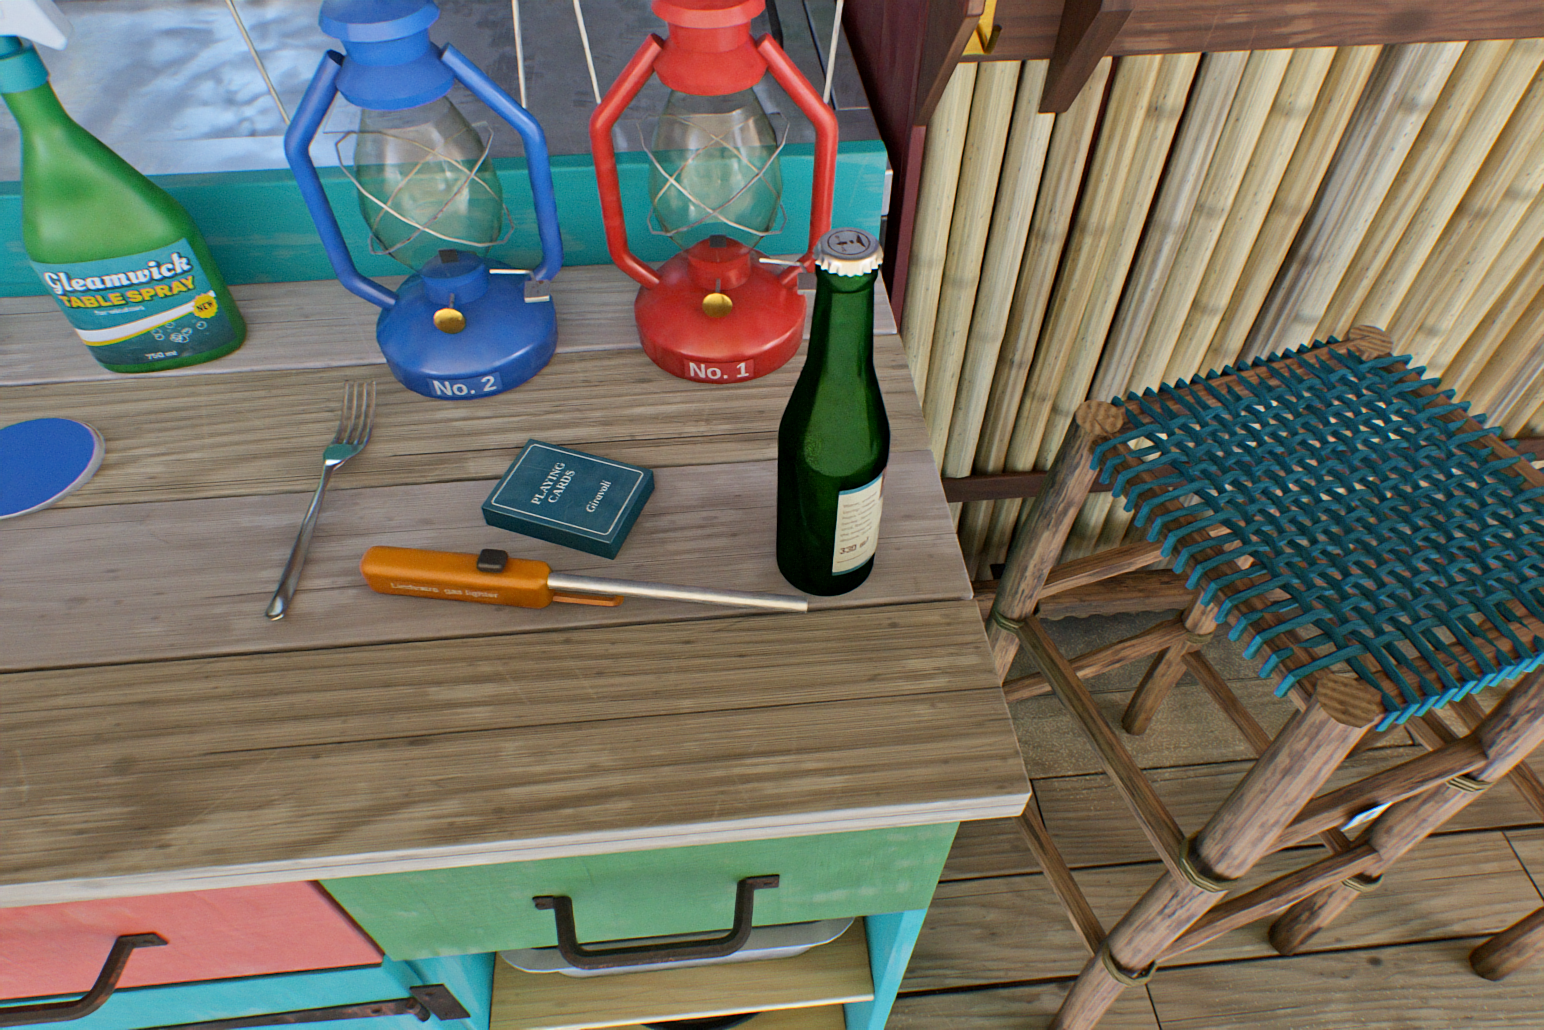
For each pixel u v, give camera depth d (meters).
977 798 0.511
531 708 0.544
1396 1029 1.255
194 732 0.534
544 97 1.056
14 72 0.572
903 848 0.569
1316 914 1.225
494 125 1.017
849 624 0.581
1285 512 0.777
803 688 0.552
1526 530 1.571
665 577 0.604
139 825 0.500
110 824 0.500
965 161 0.991
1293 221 1.068
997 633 1.089
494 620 0.583
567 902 0.574
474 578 0.569
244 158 0.969
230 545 0.621
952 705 0.545
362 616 0.585
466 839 0.495
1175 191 1.032
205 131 1.056
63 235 0.639
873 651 0.568
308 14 1.252
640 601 0.592
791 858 0.564
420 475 0.660
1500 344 1.266
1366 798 0.882
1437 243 1.131
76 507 0.648
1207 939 1.048
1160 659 1.381
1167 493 0.787
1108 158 0.993
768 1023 1.171
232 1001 0.662
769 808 0.506
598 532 0.604
